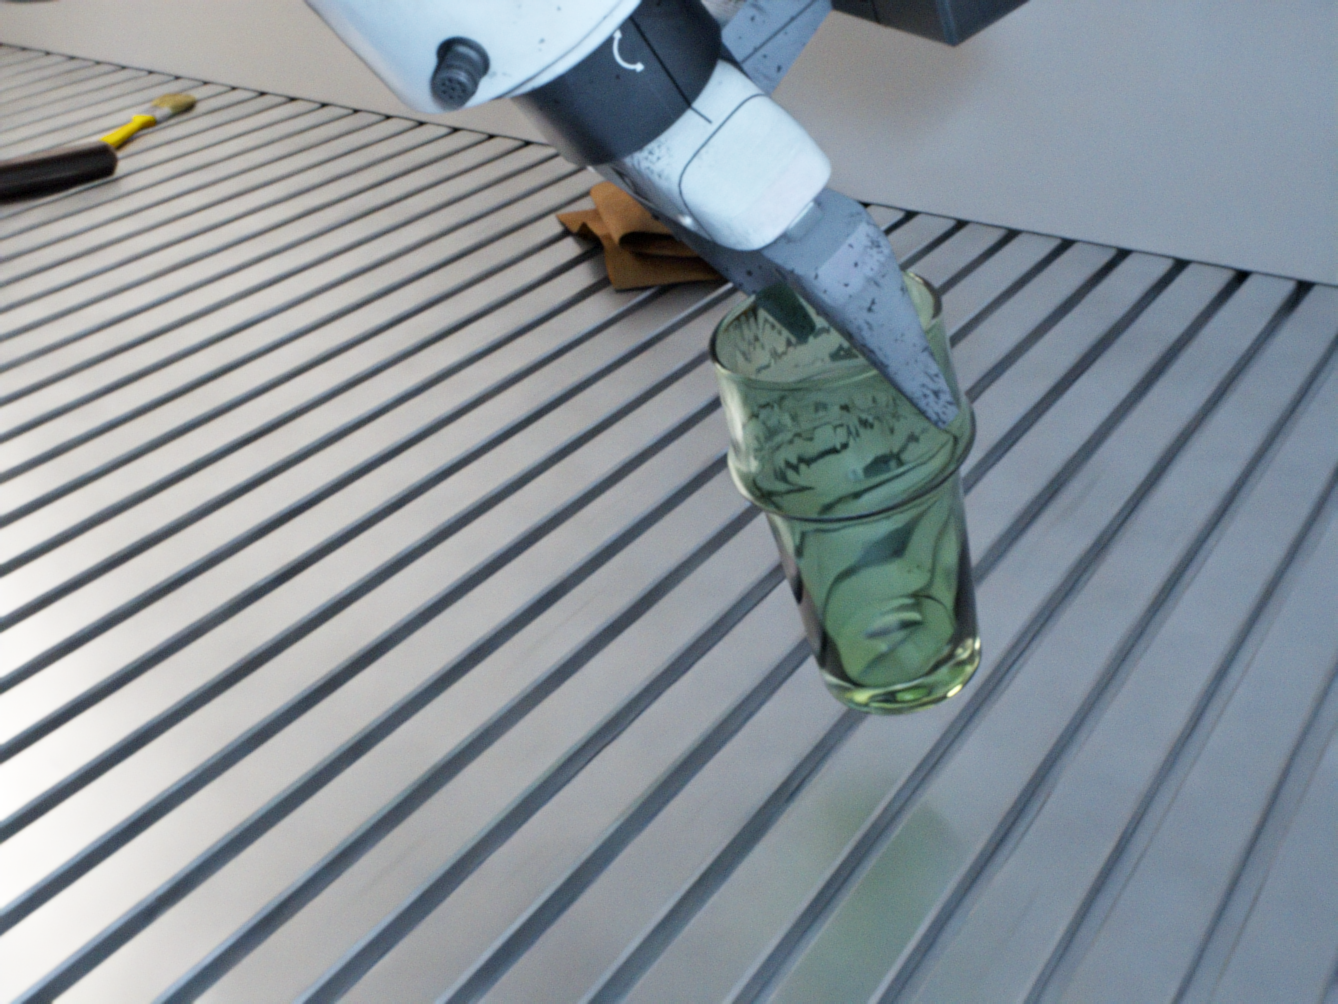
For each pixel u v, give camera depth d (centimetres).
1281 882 46.7
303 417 75.5
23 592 62.5
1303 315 82.6
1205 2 83.1
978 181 94.9
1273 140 84.2
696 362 80.8
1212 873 47.0
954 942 44.9
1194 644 57.2
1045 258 91.6
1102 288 86.6
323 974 44.6
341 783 51.8
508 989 43.8
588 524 65.9
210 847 49.3
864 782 51.0
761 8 37.3
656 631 58.9
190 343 83.5
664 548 64.1
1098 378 76.7
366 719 54.7
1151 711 53.9
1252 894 47.9
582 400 76.2
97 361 82.5
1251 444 70.4
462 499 68.1
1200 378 76.4
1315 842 48.1
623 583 61.8
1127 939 44.8
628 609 60.6
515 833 49.5
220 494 69.1
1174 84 85.9
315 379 79.2
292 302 88.6
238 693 56.3
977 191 95.2
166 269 93.4
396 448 73.0
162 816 51.8
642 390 77.2
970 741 52.7
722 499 67.4
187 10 127.8
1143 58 86.2
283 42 123.2
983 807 49.8
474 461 72.6
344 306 87.5
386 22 32.0
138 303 88.6
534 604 61.2
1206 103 85.3
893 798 50.7
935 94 94.0
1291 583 62.7
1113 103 88.2
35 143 116.2
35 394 78.5
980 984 43.5
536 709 54.9
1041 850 48.1
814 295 36.2
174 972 44.8
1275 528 64.1
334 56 120.7
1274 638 57.4
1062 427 72.3
